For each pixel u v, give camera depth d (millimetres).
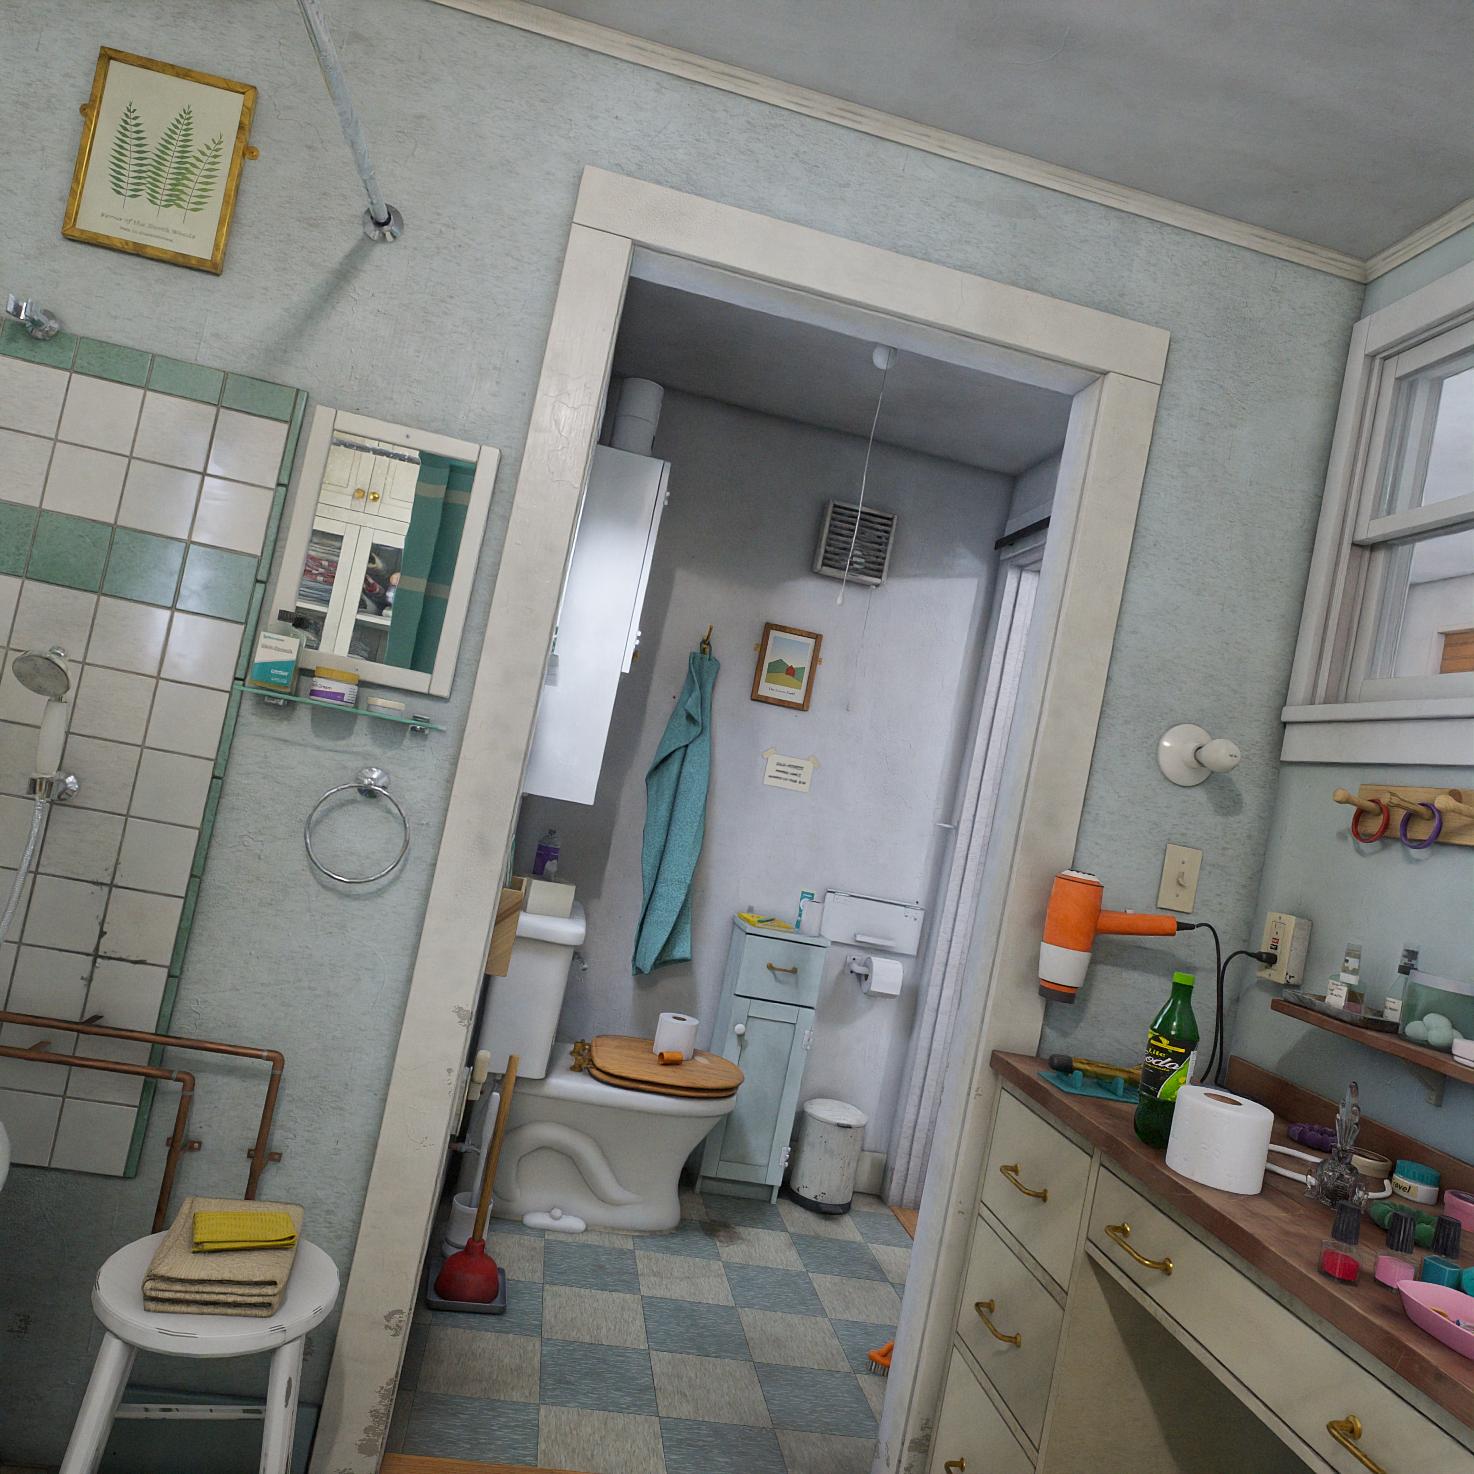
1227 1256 1215
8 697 1623
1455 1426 907
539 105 1769
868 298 1834
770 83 1807
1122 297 1932
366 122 1725
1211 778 1949
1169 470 1943
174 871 1657
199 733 1666
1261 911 1942
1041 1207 1627
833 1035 3451
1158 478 1939
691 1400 2127
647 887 3179
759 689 3416
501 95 1760
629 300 2796
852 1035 3461
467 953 1717
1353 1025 1515
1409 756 1657
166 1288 1322
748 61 1774
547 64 1772
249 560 1680
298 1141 1691
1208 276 1959
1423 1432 934
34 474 1632
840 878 3461
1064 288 1914
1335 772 1830
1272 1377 1113
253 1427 1662
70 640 1637
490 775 1725
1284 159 1751
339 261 1716
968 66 1683
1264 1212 1240
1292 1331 1100
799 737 3444
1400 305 1881
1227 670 1957
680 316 2832
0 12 1640
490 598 1748
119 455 1653
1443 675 1712
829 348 2845
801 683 3438
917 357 2791
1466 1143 1445
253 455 1683
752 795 3418
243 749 1685
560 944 2661
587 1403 2050
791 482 3449
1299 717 1903
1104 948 1912
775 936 3192
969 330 1863
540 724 2625
